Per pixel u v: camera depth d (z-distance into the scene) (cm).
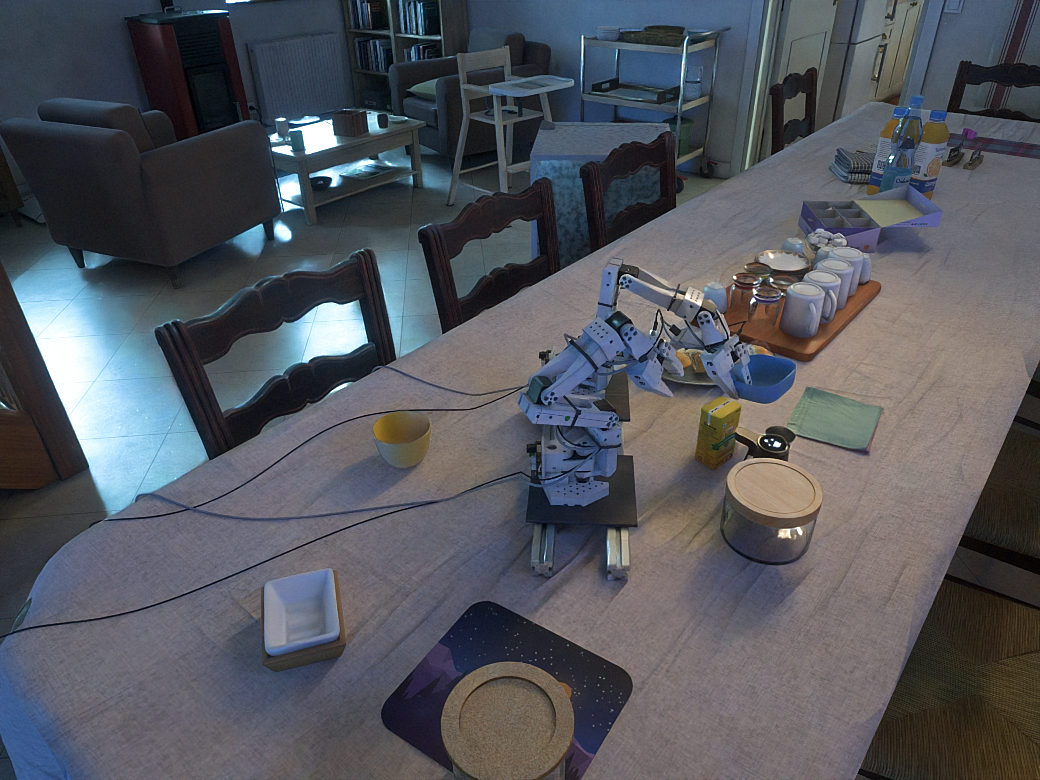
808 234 201.8
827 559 101.7
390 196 477.5
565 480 108.5
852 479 116.2
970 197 227.8
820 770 74.9
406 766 78.4
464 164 535.9
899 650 86.6
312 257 393.6
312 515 111.0
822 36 500.5
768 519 96.6
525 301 167.3
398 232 422.5
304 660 87.7
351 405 133.4
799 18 461.4
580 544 105.6
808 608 94.4
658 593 97.7
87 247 369.0
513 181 499.5
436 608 96.3
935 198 227.6
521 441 126.5
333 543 106.6
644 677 87.0
